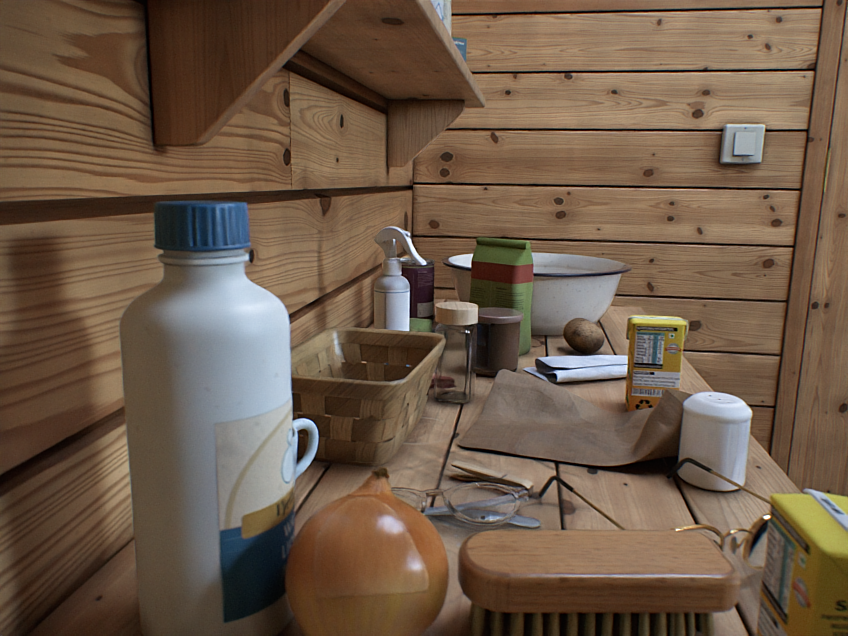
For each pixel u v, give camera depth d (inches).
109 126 17.34
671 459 25.03
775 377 60.60
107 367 17.71
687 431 22.83
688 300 60.50
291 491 15.11
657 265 60.34
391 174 52.64
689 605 14.26
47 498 15.67
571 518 20.54
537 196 60.79
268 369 13.77
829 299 58.84
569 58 58.23
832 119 56.20
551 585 14.12
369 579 12.95
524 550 15.12
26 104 14.47
